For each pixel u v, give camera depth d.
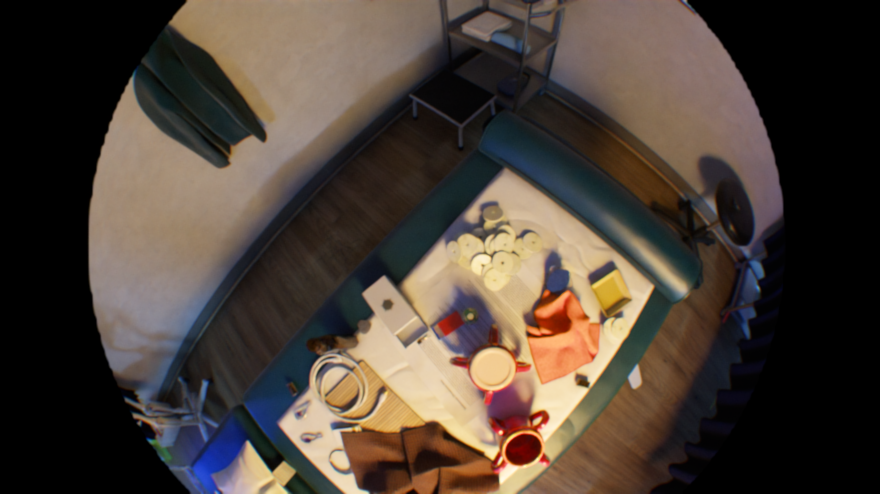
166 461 1.069
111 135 0.367
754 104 0.407
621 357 0.539
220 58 0.660
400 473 0.490
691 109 0.901
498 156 0.675
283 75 0.934
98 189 0.401
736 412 0.425
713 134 0.869
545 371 0.552
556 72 1.449
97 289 0.513
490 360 0.488
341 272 1.431
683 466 0.514
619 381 0.525
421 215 0.690
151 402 1.141
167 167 0.746
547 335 0.562
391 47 1.241
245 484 0.438
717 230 1.207
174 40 0.376
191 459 1.141
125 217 0.643
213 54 0.623
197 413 1.162
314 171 1.479
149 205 0.747
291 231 1.537
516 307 0.599
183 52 0.448
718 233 1.210
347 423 0.563
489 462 0.498
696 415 0.948
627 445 1.001
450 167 1.531
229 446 0.558
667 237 0.522
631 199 0.563
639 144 1.364
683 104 0.925
